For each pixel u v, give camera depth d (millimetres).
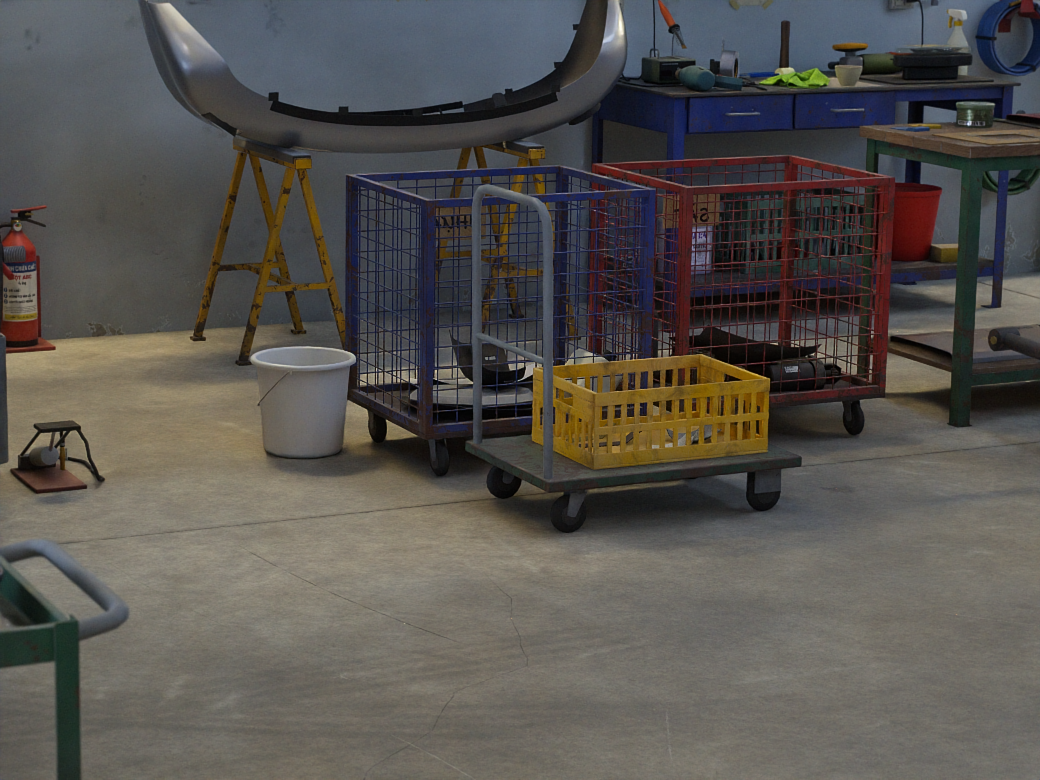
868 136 8282
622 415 6740
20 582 3305
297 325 9313
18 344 8915
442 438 7284
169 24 8532
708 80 9322
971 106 8291
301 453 7446
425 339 7136
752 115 9415
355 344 7630
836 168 7941
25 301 8895
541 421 7337
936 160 7998
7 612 3310
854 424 7845
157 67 8657
